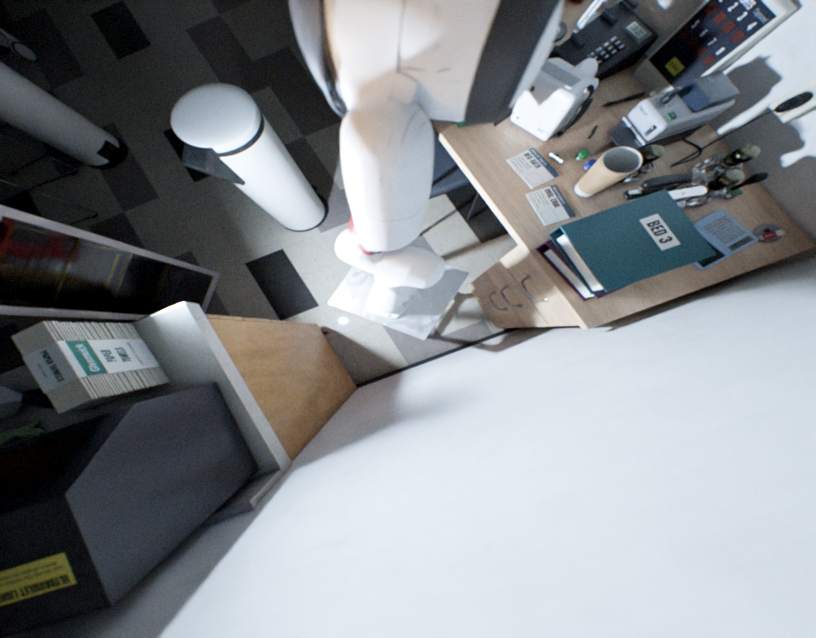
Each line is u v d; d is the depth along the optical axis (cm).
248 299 149.0
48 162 164.6
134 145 161.0
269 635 19.6
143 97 162.8
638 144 62.1
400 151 19.6
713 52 55.9
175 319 55.2
